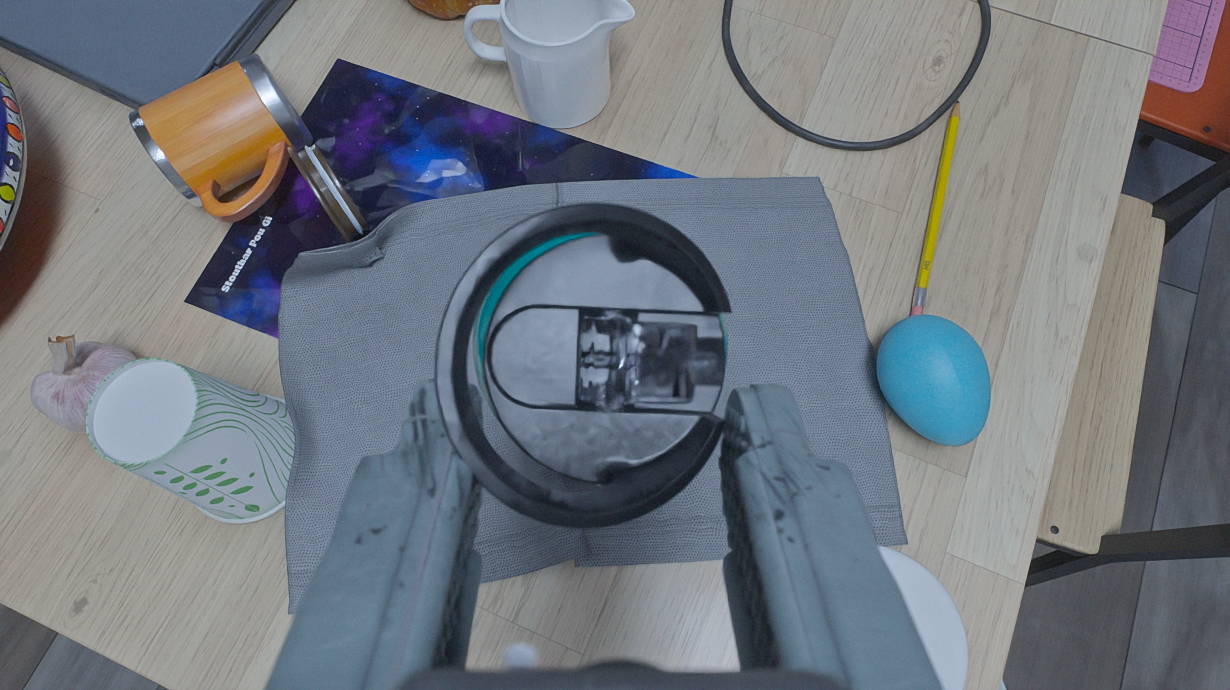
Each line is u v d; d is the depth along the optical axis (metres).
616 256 0.148
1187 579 1.141
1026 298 0.498
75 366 0.452
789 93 0.555
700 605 0.439
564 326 0.151
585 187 0.528
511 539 0.451
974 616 0.434
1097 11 0.574
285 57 0.574
